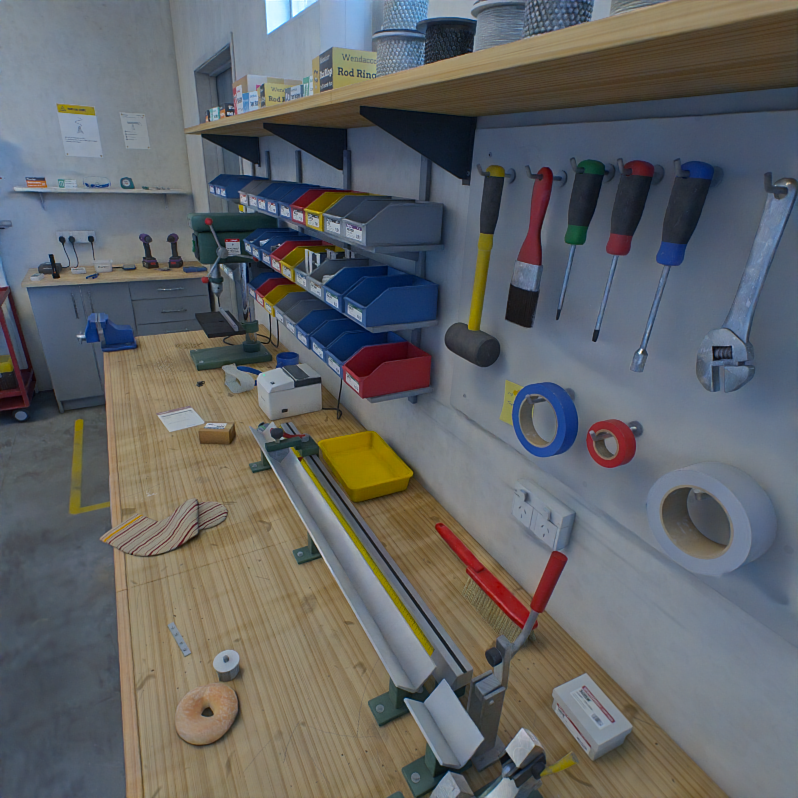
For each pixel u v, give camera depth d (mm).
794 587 541
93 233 3547
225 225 1797
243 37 1997
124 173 3524
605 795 665
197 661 817
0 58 3018
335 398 1752
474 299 866
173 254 3689
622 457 642
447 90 595
